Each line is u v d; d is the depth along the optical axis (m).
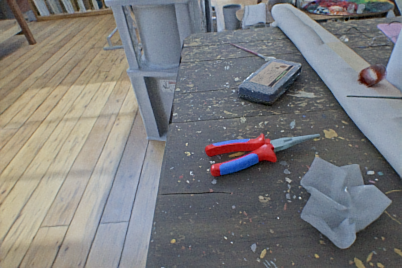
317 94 0.579
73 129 1.886
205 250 0.323
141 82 1.450
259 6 1.962
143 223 1.234
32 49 3.409
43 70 2.810
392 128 0.418
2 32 3.267
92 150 1.684
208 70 0.717
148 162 1.556
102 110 2.058
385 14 1.756
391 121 0.432
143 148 1.658
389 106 0.464
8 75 2.785
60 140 1.796
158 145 1.670
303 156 0.435
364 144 0.445
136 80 1.449
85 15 4.568
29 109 2.169
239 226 0.345
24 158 1.676
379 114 0.452
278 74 0.599
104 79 2.497
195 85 0.656
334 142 0.455
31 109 2.166
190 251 0.324
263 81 0.579
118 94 2.240
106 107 2.088
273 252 0.314
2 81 2.674
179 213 0.368
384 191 0.368
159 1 1.125
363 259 0.298
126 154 1.627
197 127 0.520
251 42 0.856
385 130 0.419
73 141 1.775
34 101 2.272
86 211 1.312
